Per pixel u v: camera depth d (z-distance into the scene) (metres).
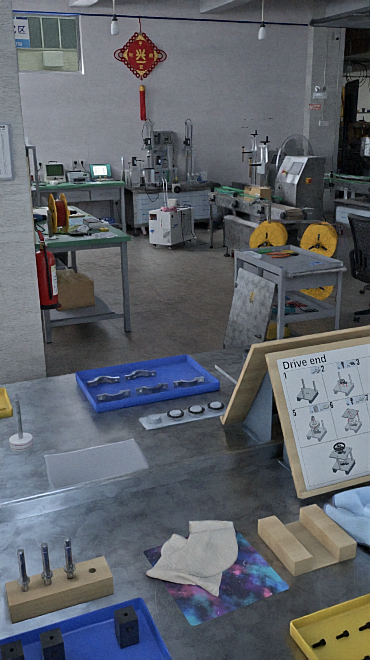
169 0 9.246
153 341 4.920
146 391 1.928
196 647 1.007
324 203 11.132
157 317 5.515
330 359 1.480
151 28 9.266
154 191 9.286
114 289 6.448
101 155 9.541
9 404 1.849
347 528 1.241
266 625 1.049
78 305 5.181
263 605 1.092
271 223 5.577
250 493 1.418
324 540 1.230
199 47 9.623
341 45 10.342
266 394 1.583
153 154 9.587
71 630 1.036
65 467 1.534
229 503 1.382
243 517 1.333
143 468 1.524
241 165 10.481
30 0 8.547
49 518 1.340
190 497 1.406
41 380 2.053
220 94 9.974
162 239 8.311
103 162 9.585
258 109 10.299
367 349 1.520
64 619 1.068
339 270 3.826
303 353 1.460
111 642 1.015
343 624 1.044
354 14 8.923
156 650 0.999
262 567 1.183
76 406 1.863
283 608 1.084
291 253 4.267
